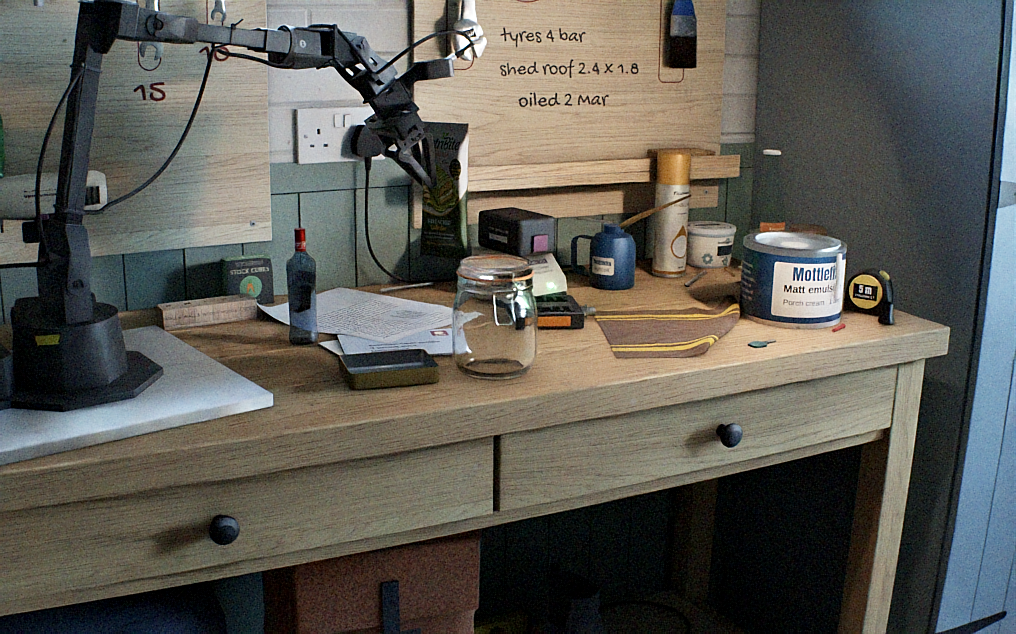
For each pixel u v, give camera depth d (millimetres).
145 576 1156
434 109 1773
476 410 1258
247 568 1226
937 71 1662
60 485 1059
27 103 1485
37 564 1097
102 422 1128
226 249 1685
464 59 1735
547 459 1359
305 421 1192
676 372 1379
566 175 1816
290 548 1228
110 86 1534
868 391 1595
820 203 1948
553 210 1918
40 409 1157
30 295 1563
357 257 1788
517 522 2060
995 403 1703
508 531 2055
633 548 2206
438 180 1497
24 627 1347
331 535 1248
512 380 1340
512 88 1826
